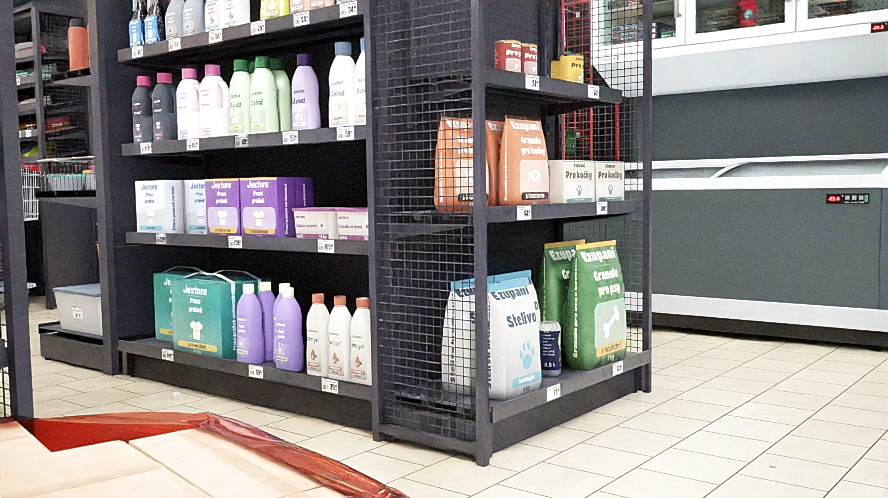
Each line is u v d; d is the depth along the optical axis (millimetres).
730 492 2006
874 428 2505
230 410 2826
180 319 3090
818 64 4196
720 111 4829
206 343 3000
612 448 2355
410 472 2183
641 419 2640
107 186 3348
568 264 2829
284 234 2823
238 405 2890
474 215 2175
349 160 3076
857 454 2269
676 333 4144
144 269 3524
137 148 3239
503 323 2325
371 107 2375
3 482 796
